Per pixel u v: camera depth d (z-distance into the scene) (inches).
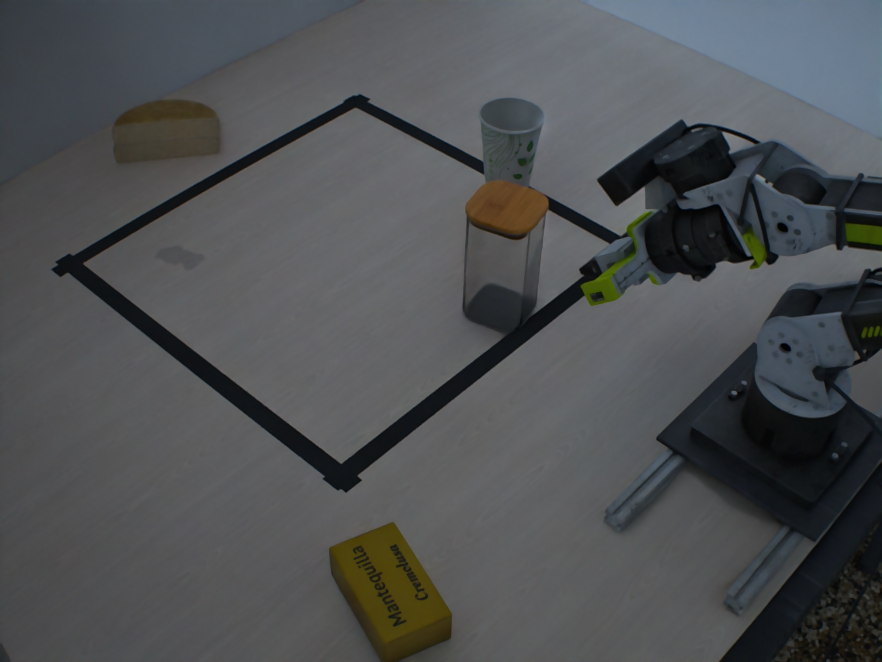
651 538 41.53
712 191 36.79
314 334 48.12
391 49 64.37
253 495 42.31
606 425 45.17
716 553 41.14
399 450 43.99
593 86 62.26
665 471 42.62
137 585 39.44
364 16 67.12
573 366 47.30
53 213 53.48
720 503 42.70
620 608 39.47
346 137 58.04
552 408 45.69
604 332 48.73
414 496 42.52
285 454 43.68
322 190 54.90
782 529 40.93
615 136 58.90
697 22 64.31
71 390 45.61
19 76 52.30
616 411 45.69
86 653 37.49
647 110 60.81
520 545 41.17
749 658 38.32
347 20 66.73
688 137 38.36
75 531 40.89
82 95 56.11
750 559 40.99
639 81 62.89
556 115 60.04
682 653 38.29
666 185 39.59
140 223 52.97
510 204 45.20
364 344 47.80
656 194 39.68
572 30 66.68
